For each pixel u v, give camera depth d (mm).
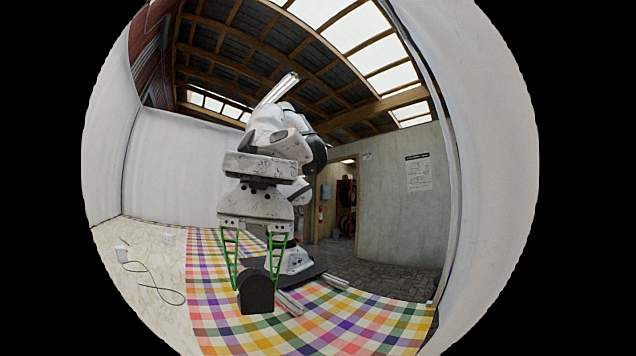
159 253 371
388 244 2194
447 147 292
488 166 78
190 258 469
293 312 282
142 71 813
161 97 1892
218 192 1190
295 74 1816
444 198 1654
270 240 171
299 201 596
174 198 906
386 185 2478
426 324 134
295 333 203
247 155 167
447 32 75
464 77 91
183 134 1020
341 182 4915
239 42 1765
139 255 251
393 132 2512
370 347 130
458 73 100
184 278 305
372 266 2104
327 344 163
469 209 181
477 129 93
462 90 106
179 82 2337
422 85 1957
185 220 941
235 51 1937
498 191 58
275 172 171
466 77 86
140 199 661
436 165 1839
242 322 210
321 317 272
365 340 159
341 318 262
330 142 5282
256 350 122
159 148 854
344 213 4878
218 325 166
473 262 73
